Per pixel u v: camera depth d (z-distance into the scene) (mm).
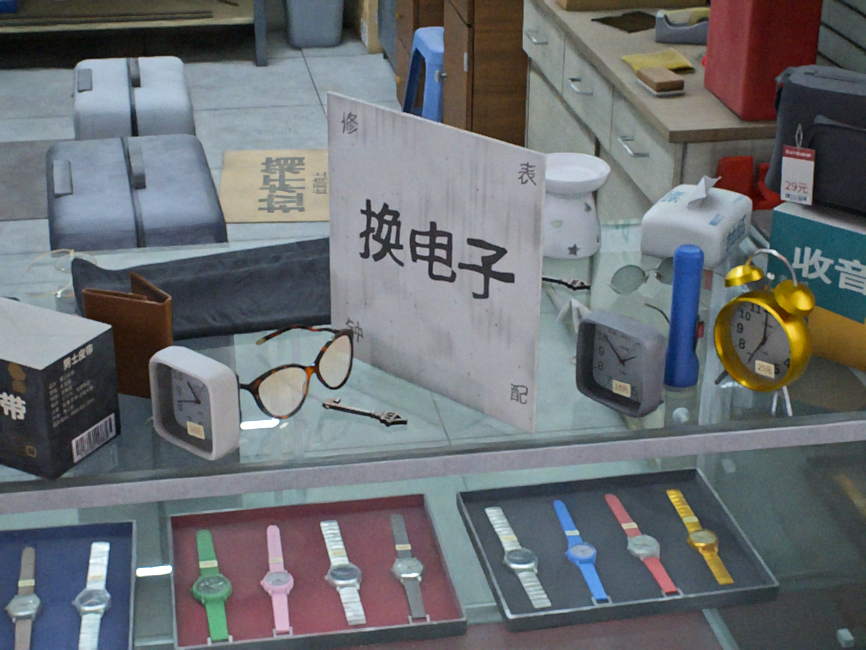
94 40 6288
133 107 3456
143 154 2861
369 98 5645
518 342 1478
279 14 6424
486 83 4172
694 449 1538
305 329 1633
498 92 4189
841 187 1605
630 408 1549
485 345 1509
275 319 1714
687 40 3382
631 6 3650
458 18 4213
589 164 1916
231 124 5368
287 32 6307
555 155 1928
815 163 1620
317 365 1552
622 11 3630
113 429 1495
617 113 3244
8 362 1396
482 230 1463
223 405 1436
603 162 1902
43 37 6292
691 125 2895
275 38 6342
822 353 1667
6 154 5063
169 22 5876
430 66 4616
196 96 5645
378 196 1542
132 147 2801
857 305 1621
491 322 1493
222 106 5544
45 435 1411
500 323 1486
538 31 3853
